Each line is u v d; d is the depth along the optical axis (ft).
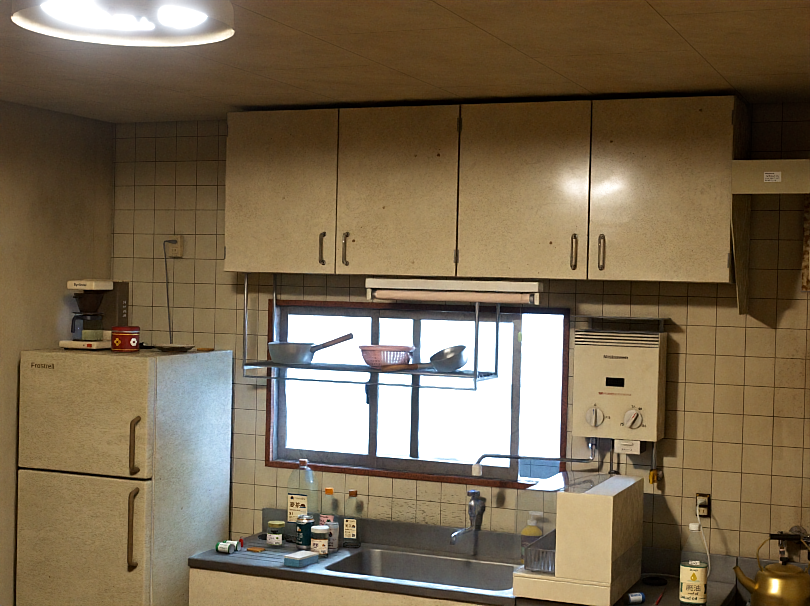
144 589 14.906
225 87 14.069
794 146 14.160
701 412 14.582
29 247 16.102
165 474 15.237
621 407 14.461
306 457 16.739
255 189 15.446
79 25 9.115
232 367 16.956
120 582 15.013
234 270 15.569
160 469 15.135
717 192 13.325
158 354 15.391
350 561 15.367
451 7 9.686
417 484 15.945
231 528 16.985
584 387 14.625
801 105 14.127
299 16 10.153
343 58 12.039
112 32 9.233
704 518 14.580
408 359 15.339
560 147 13.972
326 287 16.408
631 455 14.898
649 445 14.816
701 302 14.570
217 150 17.013
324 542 15.106
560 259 13.984
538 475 19.259
